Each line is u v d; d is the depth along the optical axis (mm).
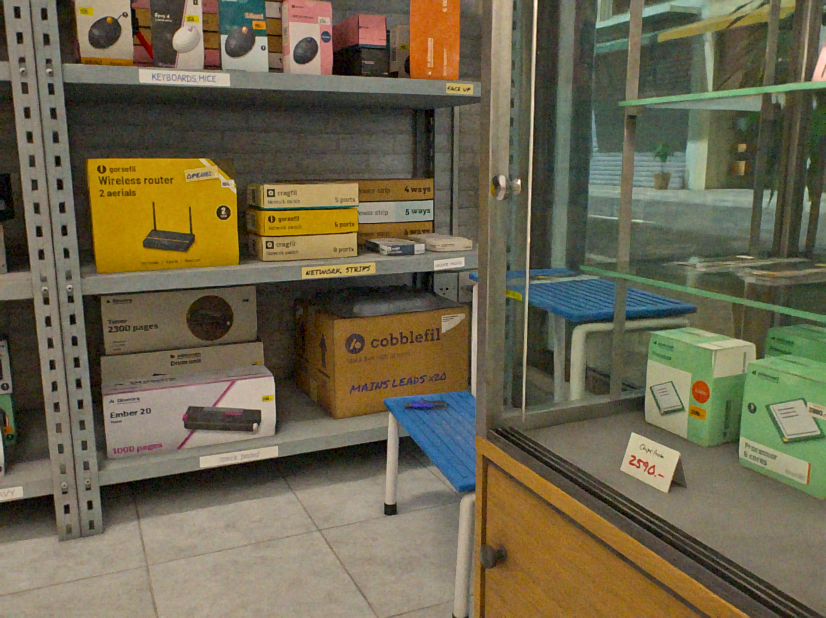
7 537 1362
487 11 813
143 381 1467
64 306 1280
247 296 1660
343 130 1884
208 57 1540
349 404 1624
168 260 1381
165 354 1603
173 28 1317
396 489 1443
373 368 1635
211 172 1384
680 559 615
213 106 1748
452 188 2029
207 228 1401
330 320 1586
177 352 1612
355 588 1199
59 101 1222
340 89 1409
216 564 1270
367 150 1919
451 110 1993
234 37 1382
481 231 865
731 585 570
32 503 1496
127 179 1327
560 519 780
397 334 1646
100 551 1313
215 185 1393
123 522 1417
